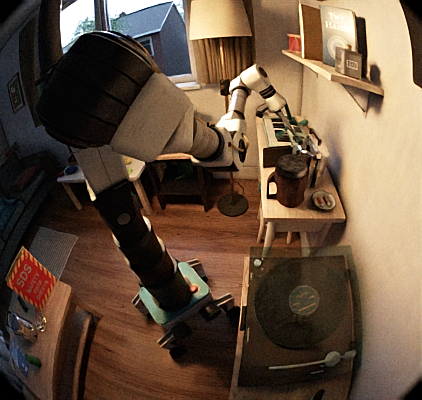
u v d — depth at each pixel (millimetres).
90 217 1839
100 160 329
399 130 350
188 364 918
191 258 1461
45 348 547
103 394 666
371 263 505
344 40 407
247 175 1976
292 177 676
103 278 1364
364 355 350
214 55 1148
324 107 941
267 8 901
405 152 339
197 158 427
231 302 1016
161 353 971
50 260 1467
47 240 1643
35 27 723
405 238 339
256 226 1607
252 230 1585
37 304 703
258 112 704
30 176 1697
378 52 319
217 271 1371
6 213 1355
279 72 1270
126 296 1262
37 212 1991
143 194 1626
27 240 1657
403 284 304
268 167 975
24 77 1117
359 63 370
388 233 429
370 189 554
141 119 191
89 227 1745
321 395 300
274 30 1031
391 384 115
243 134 547
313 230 848
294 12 875
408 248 318
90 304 1198
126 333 1060
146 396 724
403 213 360
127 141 194
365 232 576
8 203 1396
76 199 1857
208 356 954
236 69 1218
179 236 1608
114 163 360
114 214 424
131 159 1567
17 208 1454
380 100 414
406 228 340
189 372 877
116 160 358
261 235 1431
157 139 228
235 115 578
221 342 1016
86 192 2134
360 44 401
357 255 616
